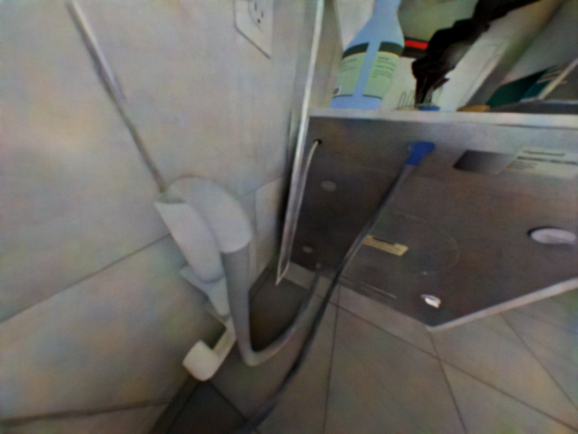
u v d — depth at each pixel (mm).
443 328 405
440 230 283
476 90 1429
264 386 323
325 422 290
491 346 424
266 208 400
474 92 1440
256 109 226
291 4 216
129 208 125
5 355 94
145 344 190
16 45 67
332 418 294
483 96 1439
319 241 458
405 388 338
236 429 270
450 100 1545
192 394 306
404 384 344
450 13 1298
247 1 150
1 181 74
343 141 284
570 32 963
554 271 239
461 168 202
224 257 93
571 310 544
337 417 296
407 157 234
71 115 85
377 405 313
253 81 201
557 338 457
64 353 120
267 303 477
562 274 237
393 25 225
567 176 186
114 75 94
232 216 85
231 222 84
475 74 1397
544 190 201
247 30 161
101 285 127
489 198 230
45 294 100
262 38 183
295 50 266
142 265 152
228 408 294
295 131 395
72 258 105
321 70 413
